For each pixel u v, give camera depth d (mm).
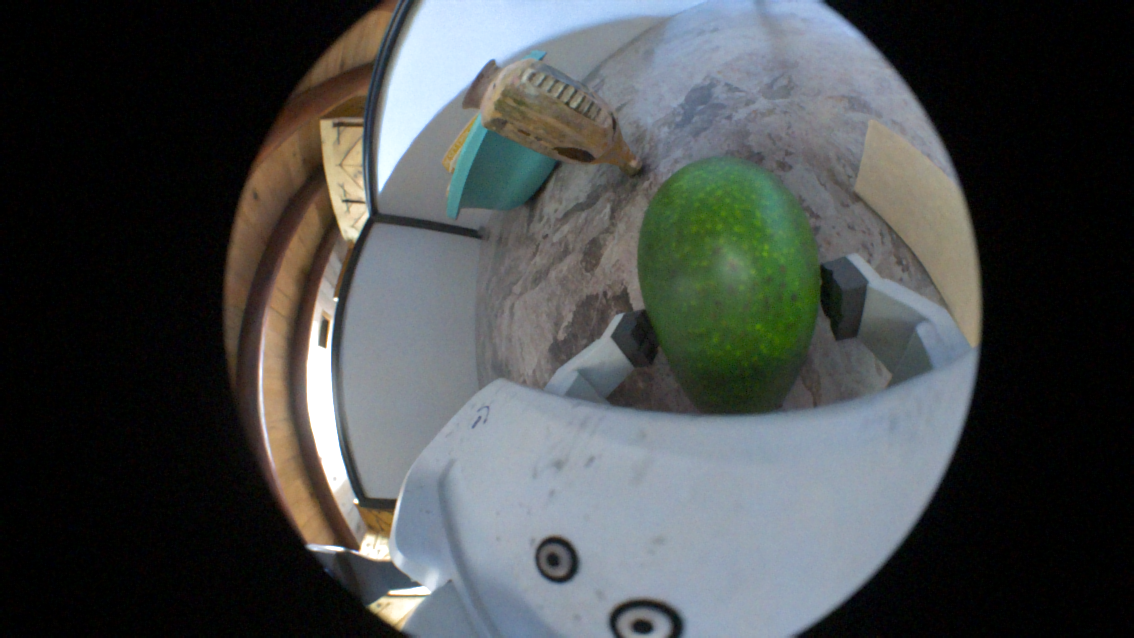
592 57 206
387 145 194
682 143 108
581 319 176
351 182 343
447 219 605
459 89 185
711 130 89
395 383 363
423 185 411
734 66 53
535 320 244
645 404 121
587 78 257
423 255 548
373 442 218
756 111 60
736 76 57
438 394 463
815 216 52
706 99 85
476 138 129
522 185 239
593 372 71
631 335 67
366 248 352
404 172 320
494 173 198
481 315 541
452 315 588
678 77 99
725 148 85
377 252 393
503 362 342
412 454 307
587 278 174
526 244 295
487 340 457
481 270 624
